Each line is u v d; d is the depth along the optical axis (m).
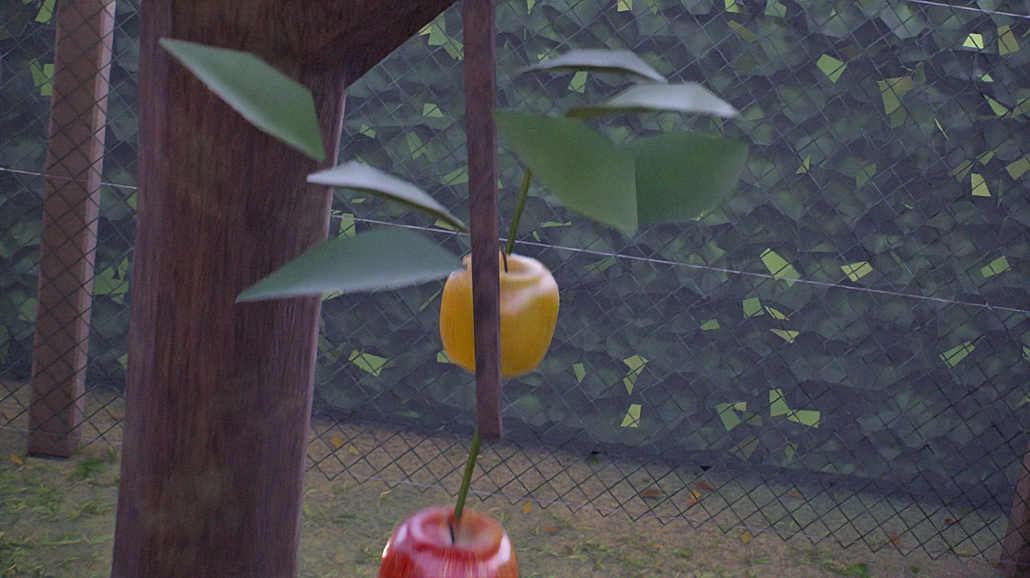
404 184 0.981
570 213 4.236
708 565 4.048
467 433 4.500
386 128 4.248
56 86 3.850
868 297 4.358
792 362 4.402
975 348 4.393
